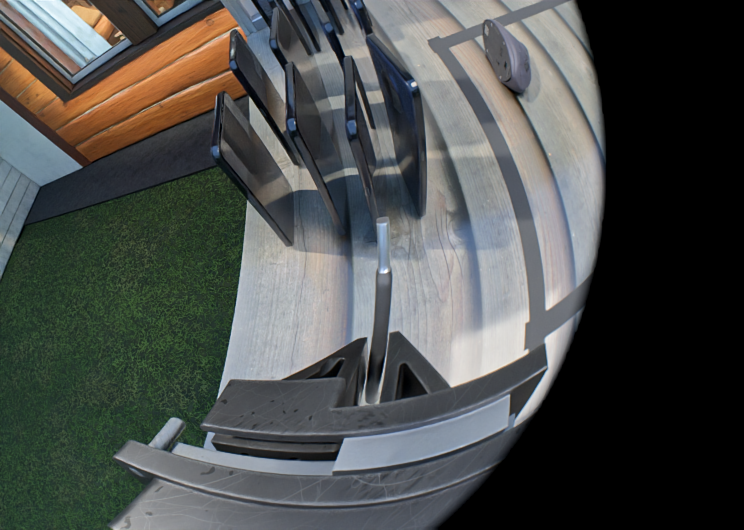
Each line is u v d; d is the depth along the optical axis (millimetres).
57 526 709
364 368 70
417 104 139
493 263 125
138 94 2000
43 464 1055
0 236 2708
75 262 1986
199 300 1224
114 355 1316
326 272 272
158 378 1094
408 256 210
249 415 54
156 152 2124
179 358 1101
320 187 230
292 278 297
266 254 338
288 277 301
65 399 1299
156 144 2182
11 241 2772
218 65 1688
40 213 2822
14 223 2849
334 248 280
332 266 270
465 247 161
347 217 288
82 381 1320
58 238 2316
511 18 146
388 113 222
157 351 1189
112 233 1909
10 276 2492
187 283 1321
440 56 263
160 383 1072
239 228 1310
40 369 1557
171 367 1094
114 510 703
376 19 389
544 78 92
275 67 520
